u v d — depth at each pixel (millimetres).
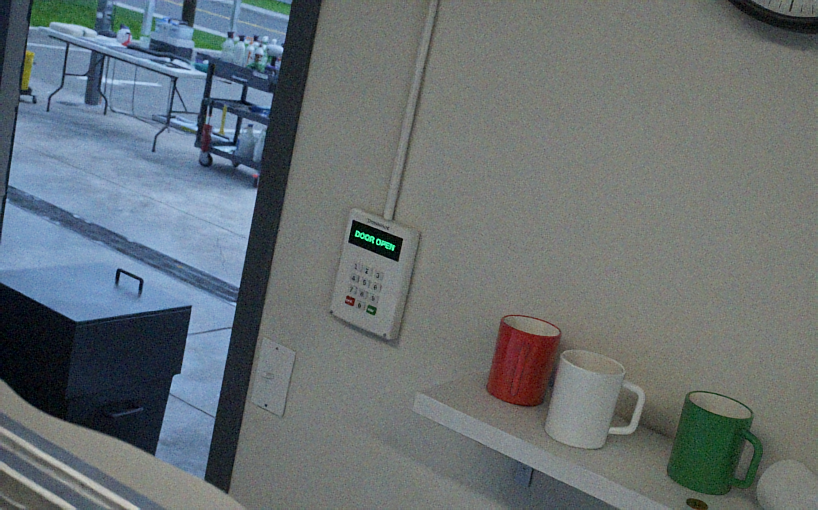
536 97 1414
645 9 1328
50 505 404
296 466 1673
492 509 1493
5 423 451
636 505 1156
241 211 7611
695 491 1196
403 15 1513
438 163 1500
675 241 1329
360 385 1598
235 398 1714
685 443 1196
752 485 1254
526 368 1316
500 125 1445
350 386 1607
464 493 1516
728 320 1301
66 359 2639
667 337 1343
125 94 11634
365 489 1606
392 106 1533
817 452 1257
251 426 1717
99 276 2985
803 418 1263
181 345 2950
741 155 1279
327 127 1596
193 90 13255
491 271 1468
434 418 1283
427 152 1508
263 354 1682
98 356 2706
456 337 1504
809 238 1245
